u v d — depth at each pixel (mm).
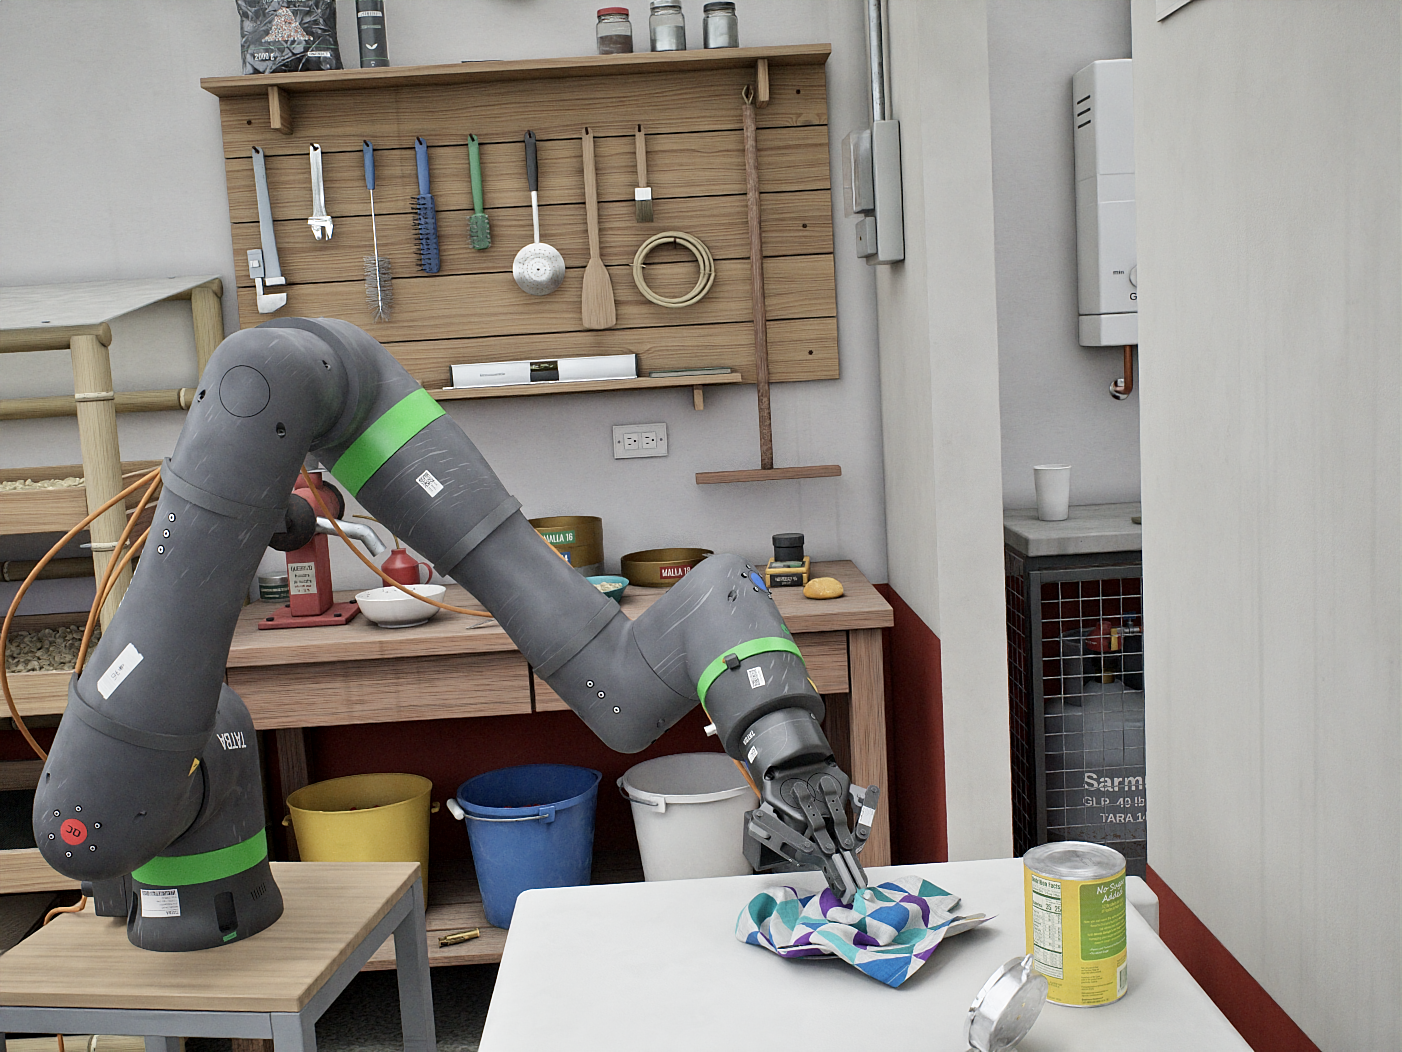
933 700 2663
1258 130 1096
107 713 1201
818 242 3040
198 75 2986
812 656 2605
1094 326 2978
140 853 1247
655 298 3007
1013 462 3131
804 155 3017
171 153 3004
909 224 2622
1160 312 1337
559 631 1370
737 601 1328
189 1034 1313
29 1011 1335
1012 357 3103
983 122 2451
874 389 3104
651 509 3124
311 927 1445
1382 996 978
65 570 3051
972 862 1355
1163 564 1370
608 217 3022
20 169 3000
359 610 2831
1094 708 2914
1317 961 1078
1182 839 1362
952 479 2527
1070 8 3014
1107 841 2820
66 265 3027
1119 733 2861
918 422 2654
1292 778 1105
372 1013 2970
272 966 1357
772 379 3073
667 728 1405
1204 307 1228
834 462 3121
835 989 1110
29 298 2767
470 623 2659
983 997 961
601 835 3210
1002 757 2592
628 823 3209
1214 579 1242
